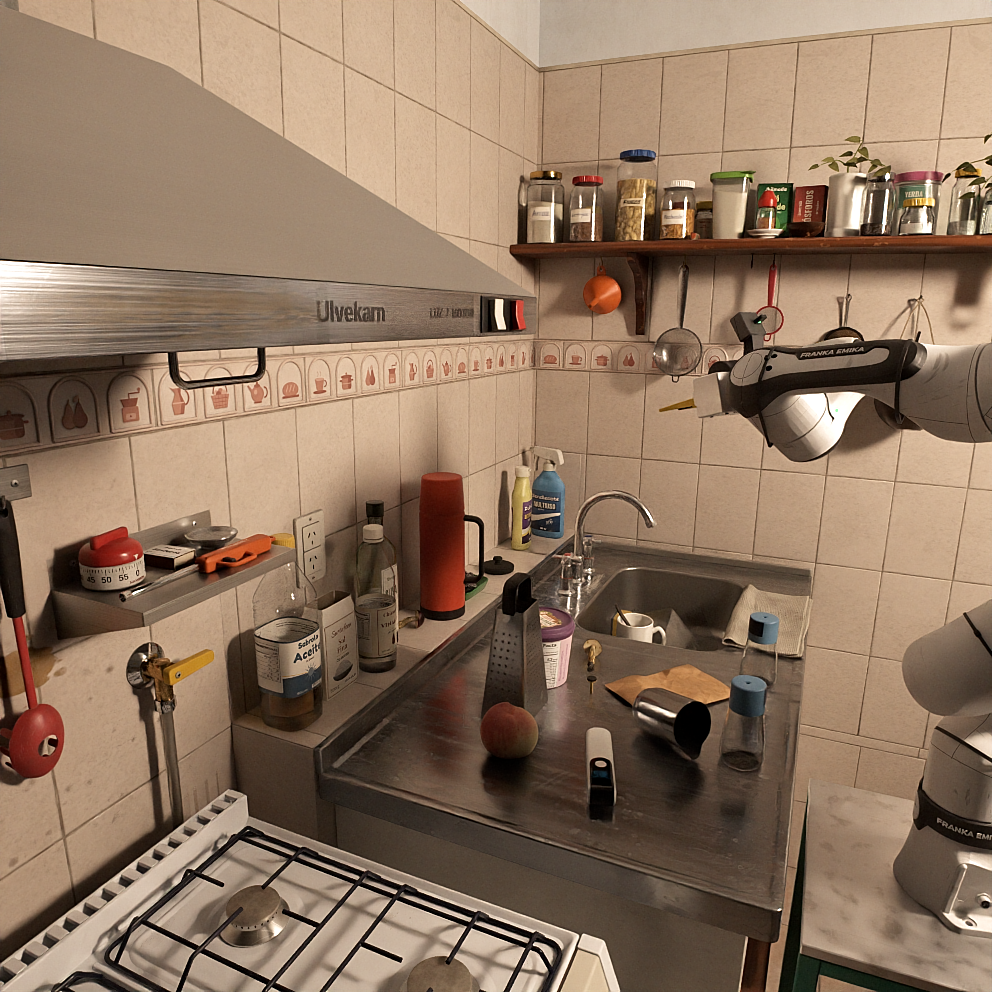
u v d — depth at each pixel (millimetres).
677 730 1124
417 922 806
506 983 730
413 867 1045
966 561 1695
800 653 1396
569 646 1279
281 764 1052
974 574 1694
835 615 1844
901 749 1844
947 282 1595
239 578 859
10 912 781
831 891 969
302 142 1085
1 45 406
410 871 1049
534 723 1062
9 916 780
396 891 850
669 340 1871
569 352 1986
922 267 1609
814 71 1613
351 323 434
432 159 1431
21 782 781
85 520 824
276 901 800
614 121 1812
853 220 1541
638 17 1739
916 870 957
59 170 324
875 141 1594
